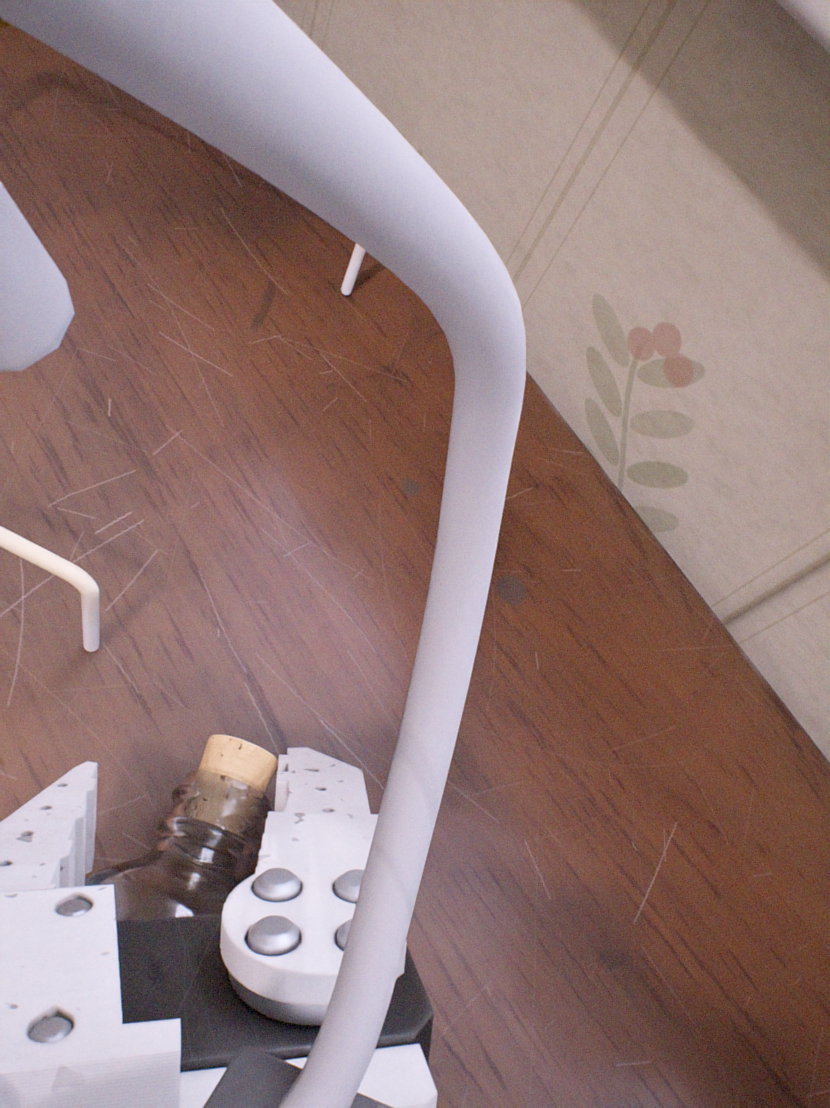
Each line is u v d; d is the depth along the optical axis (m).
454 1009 0.183
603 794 0.217
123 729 0.189
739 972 0.207
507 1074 0.180
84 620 0.178
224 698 0.199
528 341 0.297
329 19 0.312
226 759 0.167
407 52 0.288
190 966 0.100
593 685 0.231
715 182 0.220
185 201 0.267
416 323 0.273
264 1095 0.066
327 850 0.114
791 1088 0.198
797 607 0.252
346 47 0.311
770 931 0.214
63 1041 0.082
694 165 0.222
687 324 0.243
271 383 0.245
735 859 0.220
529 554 0.245
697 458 0.259
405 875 0.066
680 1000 0.199
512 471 0.257
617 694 0.232
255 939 0.093
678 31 0.211
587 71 0.236
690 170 0.224
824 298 0.209
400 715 0.210
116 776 0.184
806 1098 0.198
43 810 0.142
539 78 0.250
